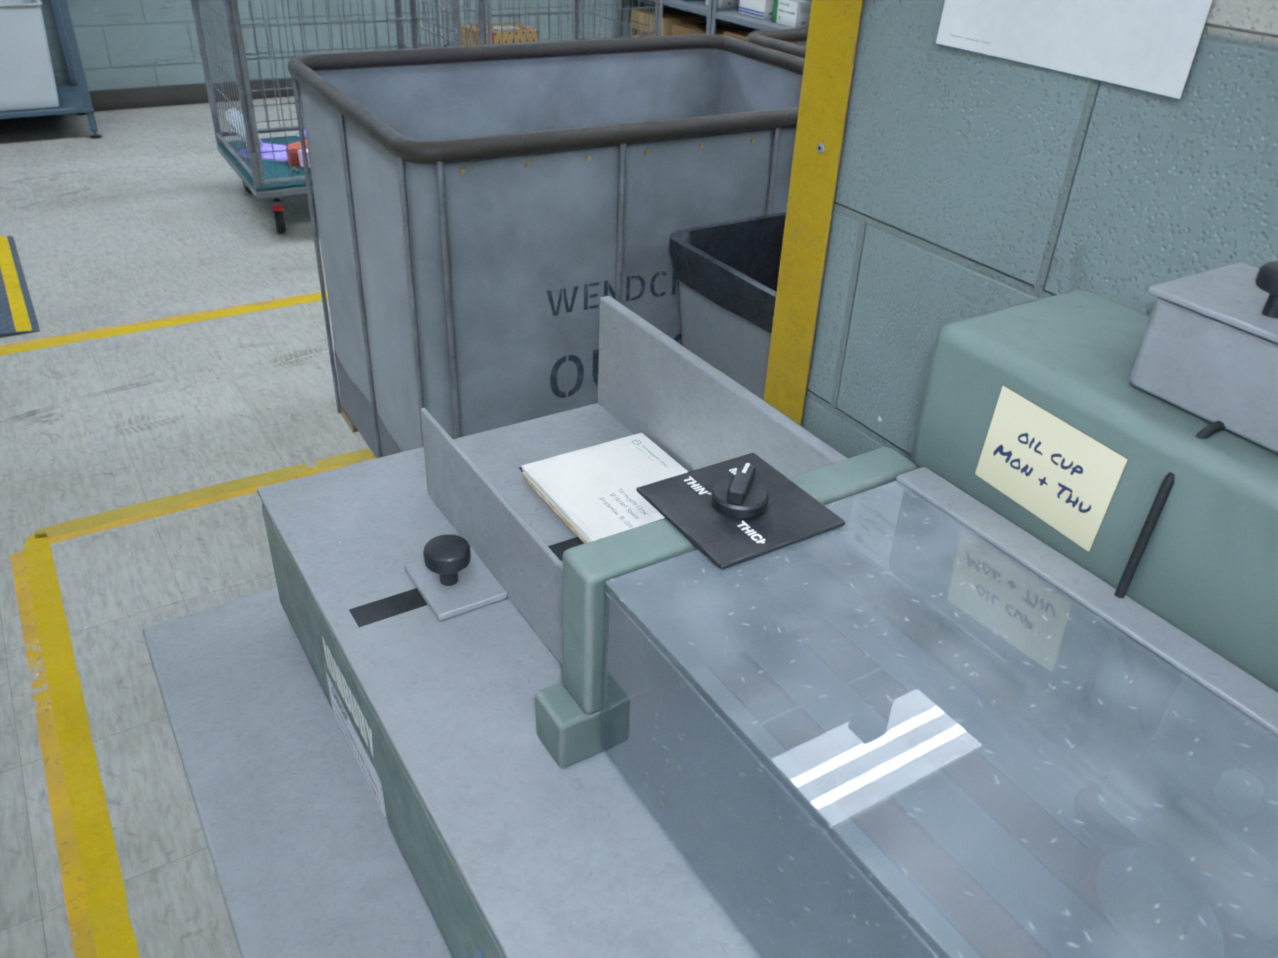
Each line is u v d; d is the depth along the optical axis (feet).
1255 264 2.115
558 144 4.880
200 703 2.424
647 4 21.302
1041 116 2.454
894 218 2.948
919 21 2.692
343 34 18.420
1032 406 1.651
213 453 7.951
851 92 2.966
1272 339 1.378
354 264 6.000
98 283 10.735
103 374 8.997
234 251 11.696
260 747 2.316
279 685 2.485
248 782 2.230
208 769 2.256
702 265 5.001
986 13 2.501
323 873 2.045
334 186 5.950
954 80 2.644
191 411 8.500
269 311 10.302
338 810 2.177
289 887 2.015
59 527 7.044
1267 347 1.392
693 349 5.401
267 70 18.037
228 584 6.596
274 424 8.373
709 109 7.801
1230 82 2.065
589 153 5.044
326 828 2.137
